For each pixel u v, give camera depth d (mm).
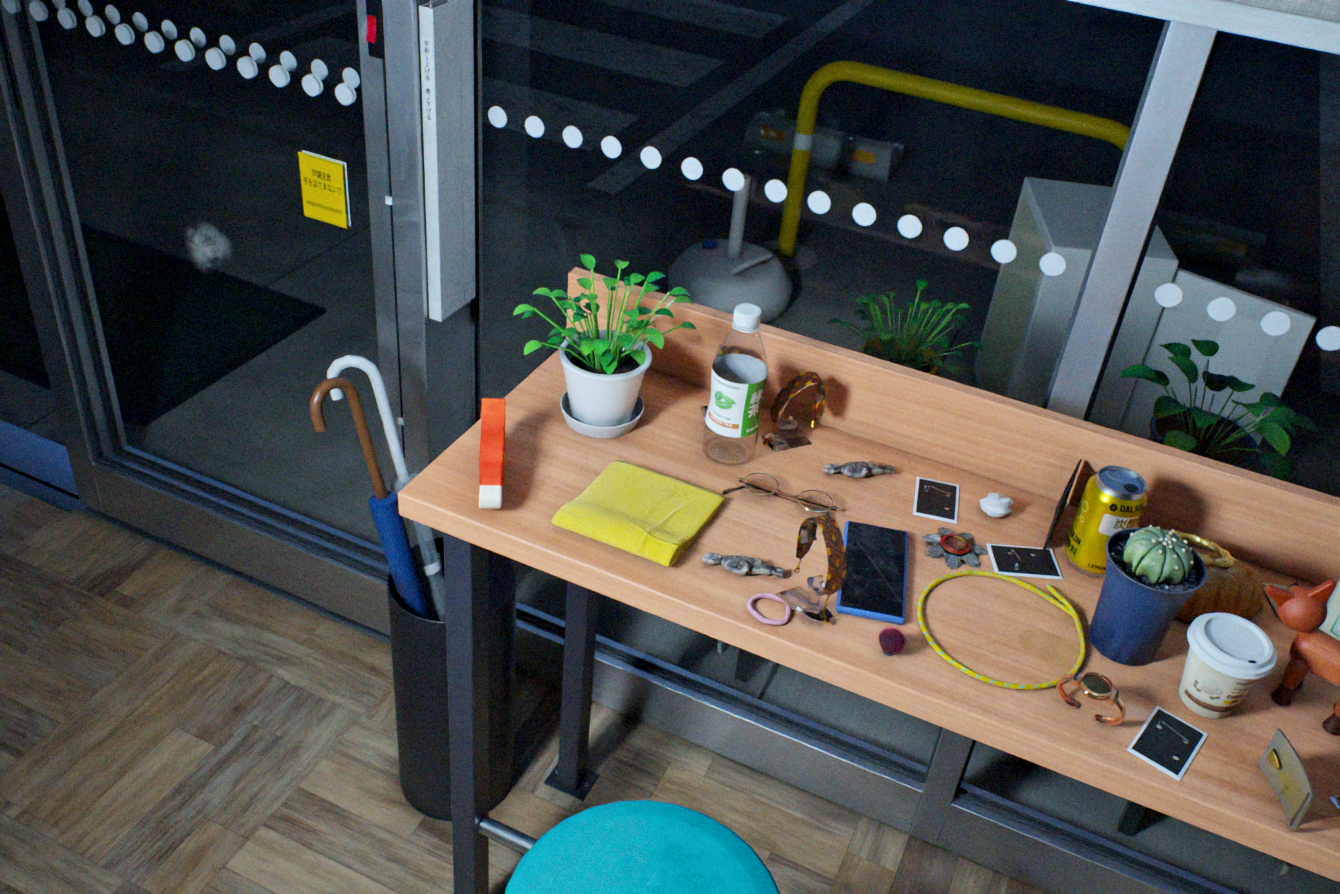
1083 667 1239
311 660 2332
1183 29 1303
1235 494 1371
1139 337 2920
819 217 4265
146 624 2370
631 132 4771
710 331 1565
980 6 6862
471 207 1822
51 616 2364
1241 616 1312
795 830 2109
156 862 1945
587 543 1328
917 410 1492
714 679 2387
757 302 3536
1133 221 1427
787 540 1364
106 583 2452
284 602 2454
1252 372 2832
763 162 4639
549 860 1300
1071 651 1257
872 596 1284
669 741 2248
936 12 6669
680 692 2192
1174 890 1938
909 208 4403
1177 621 1311
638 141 4700
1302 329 2717
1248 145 5315
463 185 1781
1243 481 1359
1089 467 1432
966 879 2059
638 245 3944
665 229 4069
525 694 2310
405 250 1788
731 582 1297
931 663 1223
